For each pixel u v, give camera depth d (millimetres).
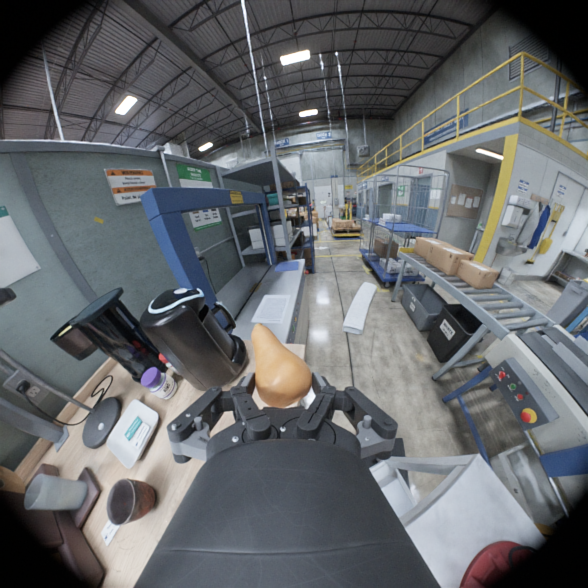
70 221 217
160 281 647
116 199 365
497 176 1331
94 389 252
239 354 347
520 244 1047
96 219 306
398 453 521
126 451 144
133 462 129
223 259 1225
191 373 240
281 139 8903
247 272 1243
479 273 623
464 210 2202
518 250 960
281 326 641
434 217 2650
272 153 859
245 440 53
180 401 274
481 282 624
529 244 937
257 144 9317
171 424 52
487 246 1396
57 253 192
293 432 60
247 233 1561
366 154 7525
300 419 64
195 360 233
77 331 180
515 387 212
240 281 1106
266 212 1082
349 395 96
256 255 1915
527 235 884
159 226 311
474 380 471
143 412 233
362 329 1352
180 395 288
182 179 697
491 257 1434
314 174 10330
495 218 1147
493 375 328
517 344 272
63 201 178
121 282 440
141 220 505
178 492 112
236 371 312
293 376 127
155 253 607
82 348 188
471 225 2328
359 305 1629
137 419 212
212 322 285
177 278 415
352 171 9595
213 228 1068
